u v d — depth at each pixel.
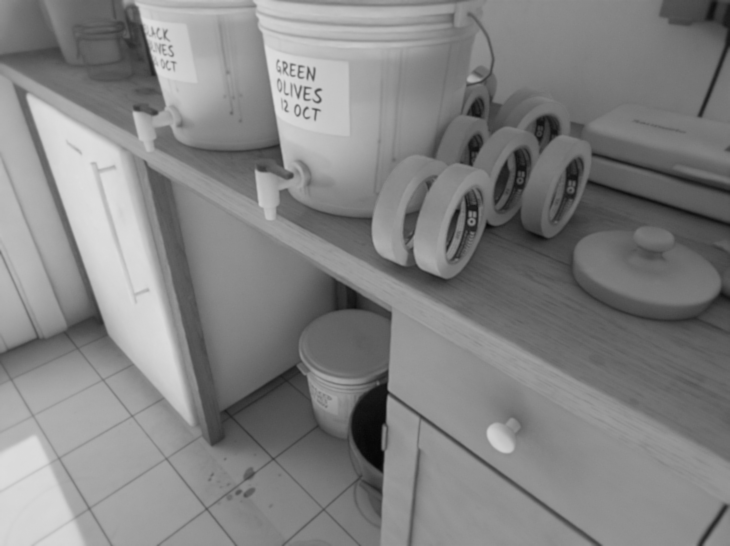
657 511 0.441
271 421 1.508
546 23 0.930
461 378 0.555
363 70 0.532
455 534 0.702
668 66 0.823
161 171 0.945
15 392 1.592
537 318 0.482
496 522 0.625
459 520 0.681
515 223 0.633
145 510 1.278
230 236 1.260
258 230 0.773
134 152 0.906
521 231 0.617
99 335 1.813
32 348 1.755
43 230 1.660
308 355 1.345
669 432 0.379
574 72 0.929
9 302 1.673
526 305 0.498
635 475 0.443
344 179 0.613
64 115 1.160
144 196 1.039
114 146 1.008
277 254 1.396
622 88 0.883
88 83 1.153
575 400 0.429
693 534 0.425
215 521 1.256
